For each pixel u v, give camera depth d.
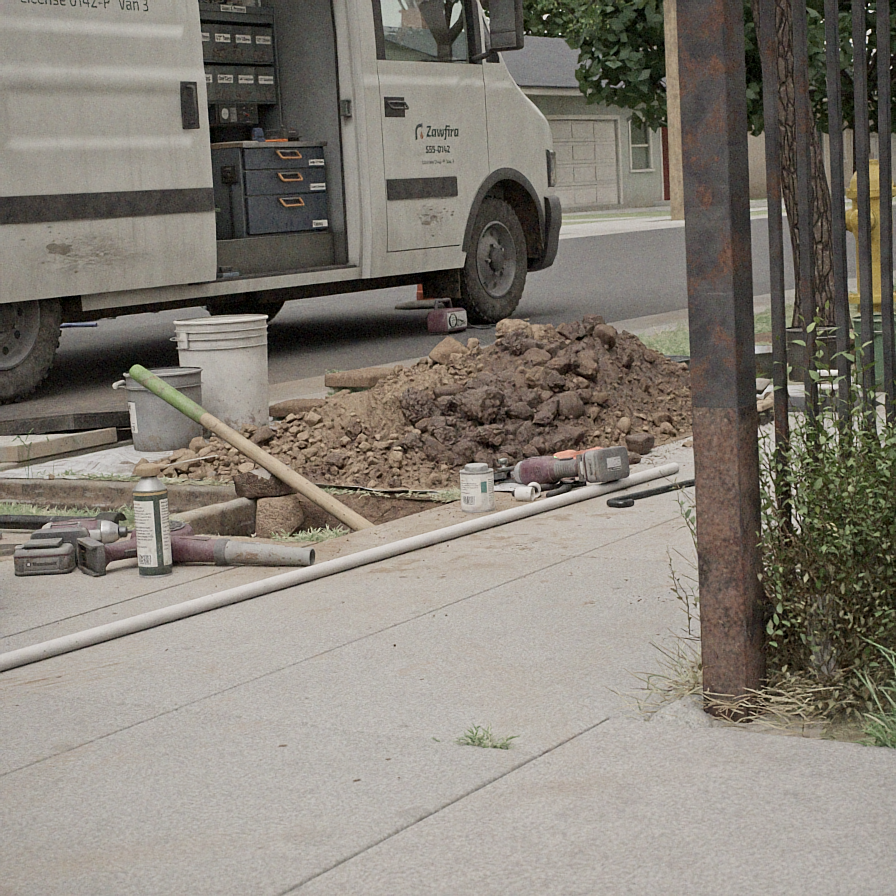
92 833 2.353
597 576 3.718
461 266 10.478
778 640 2.773
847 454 3.078
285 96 9.920
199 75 8.603
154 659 3.237
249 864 2.213
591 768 2.505
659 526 4.214
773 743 2.570
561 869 2.142
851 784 2.382
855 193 10.137
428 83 10.128
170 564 3.964
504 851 2.210
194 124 8.574
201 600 3.576
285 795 2.461
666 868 2.128
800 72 2.923
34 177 7.770
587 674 2.983
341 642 3.286
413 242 10.053
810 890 2.039
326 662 3.151
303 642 3.301
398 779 2.503
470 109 10.472
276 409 6.688
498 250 10.907
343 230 9.845
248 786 2.508
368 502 4.978
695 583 3.605
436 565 3.913
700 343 2.641
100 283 8.119
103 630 3.379
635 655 3.085
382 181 9.794
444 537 4.160
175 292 8.611
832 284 8.760
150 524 3.931
